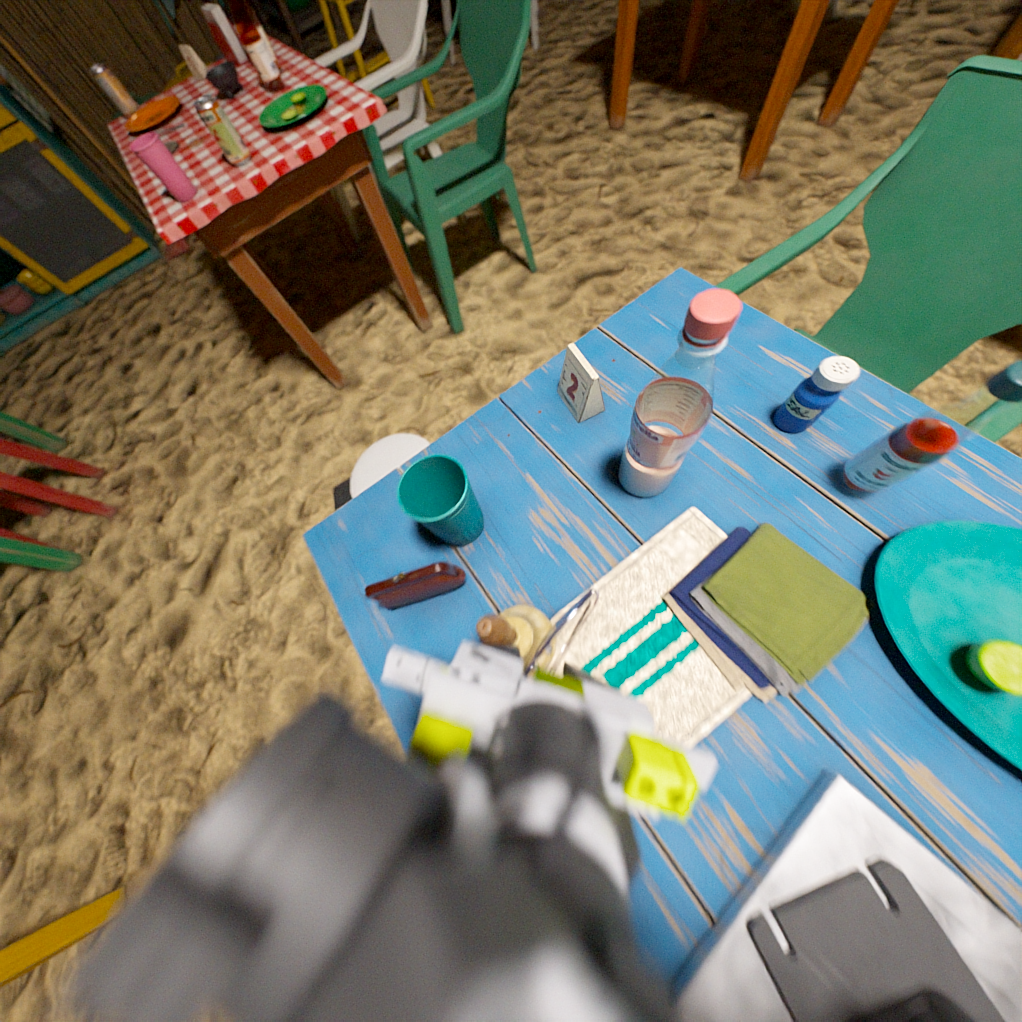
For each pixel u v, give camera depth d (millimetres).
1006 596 334
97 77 1228
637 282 1584
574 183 1935
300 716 86
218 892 63
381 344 1741
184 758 1181
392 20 1468
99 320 2324
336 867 72
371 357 1721
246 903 64
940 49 1786
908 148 616
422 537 471
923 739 311
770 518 401
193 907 59
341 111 1014
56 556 1497
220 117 916
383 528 487
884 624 346
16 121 1846
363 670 1180
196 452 1703
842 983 252
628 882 134
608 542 424
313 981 65
